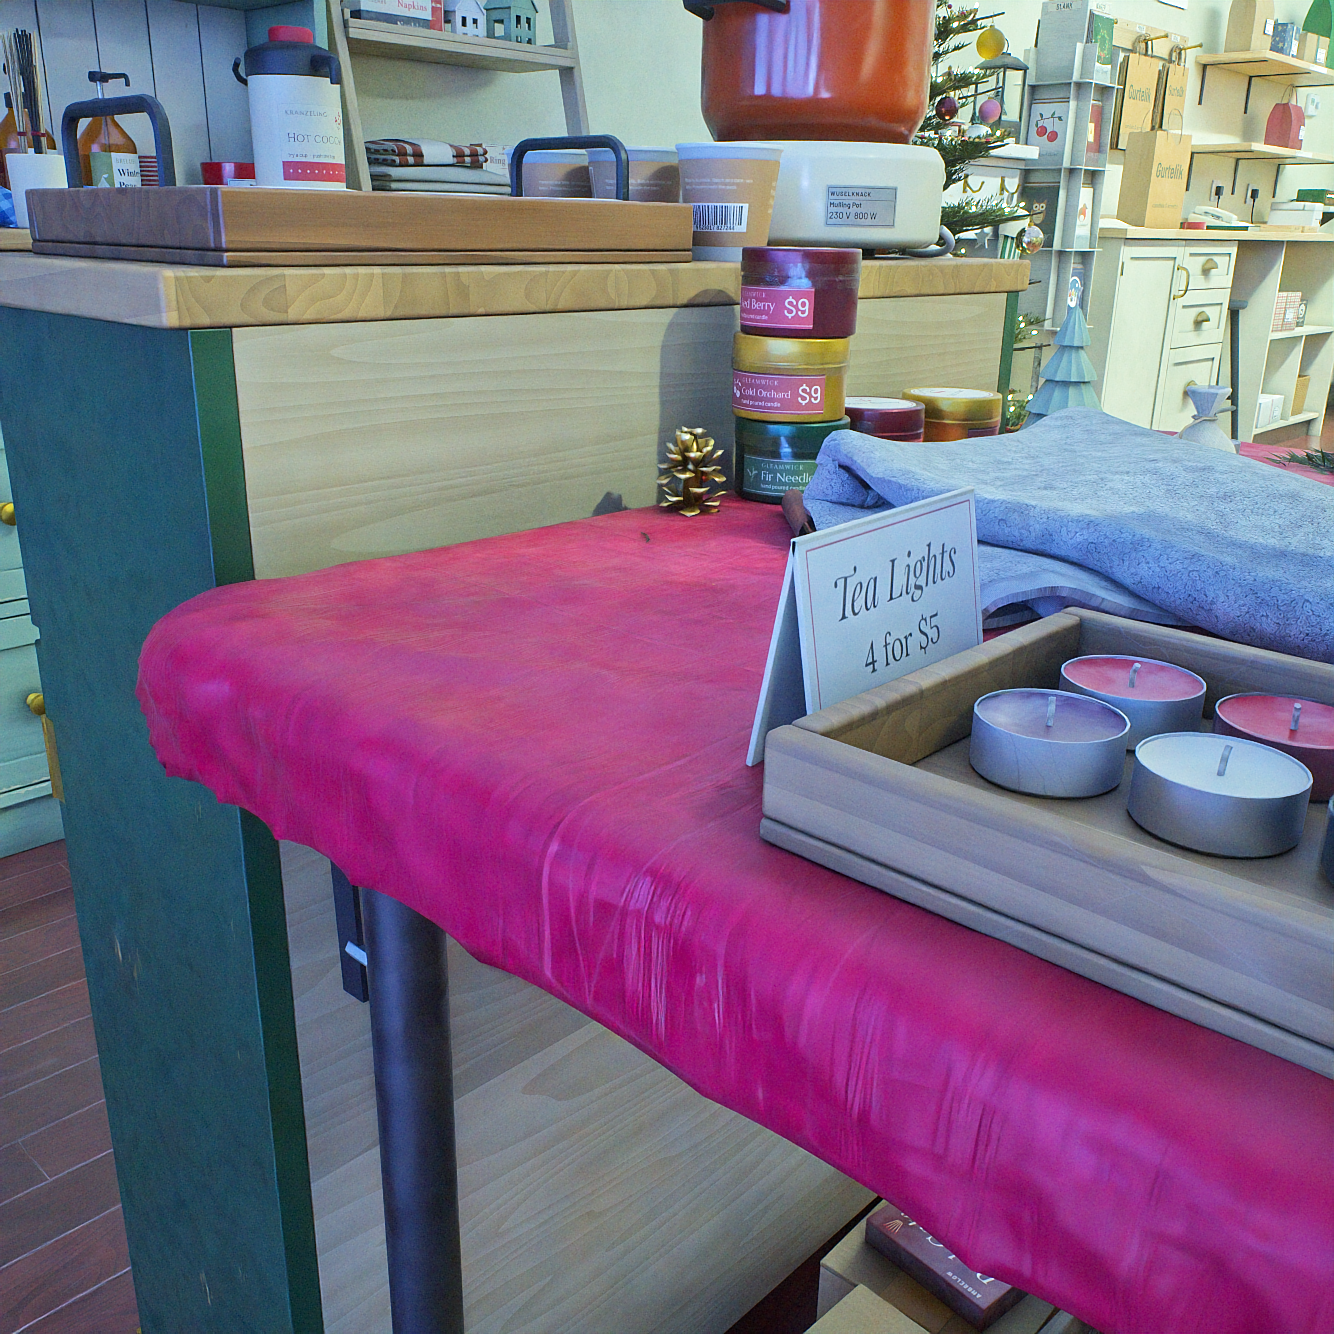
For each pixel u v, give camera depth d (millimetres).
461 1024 684
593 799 319
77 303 523
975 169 3604
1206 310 4675
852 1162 262
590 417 646
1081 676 355
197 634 436
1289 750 306
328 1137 634
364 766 364
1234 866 277
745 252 637
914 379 851
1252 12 4751
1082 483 534
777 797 290
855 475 576
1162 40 4627
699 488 627
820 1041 258
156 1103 713
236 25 2191
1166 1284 213
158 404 515
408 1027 520
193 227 503
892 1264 943
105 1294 1090
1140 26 4484
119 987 711
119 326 523
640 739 357
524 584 505
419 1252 559
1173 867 230
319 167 1978
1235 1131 209
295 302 511
